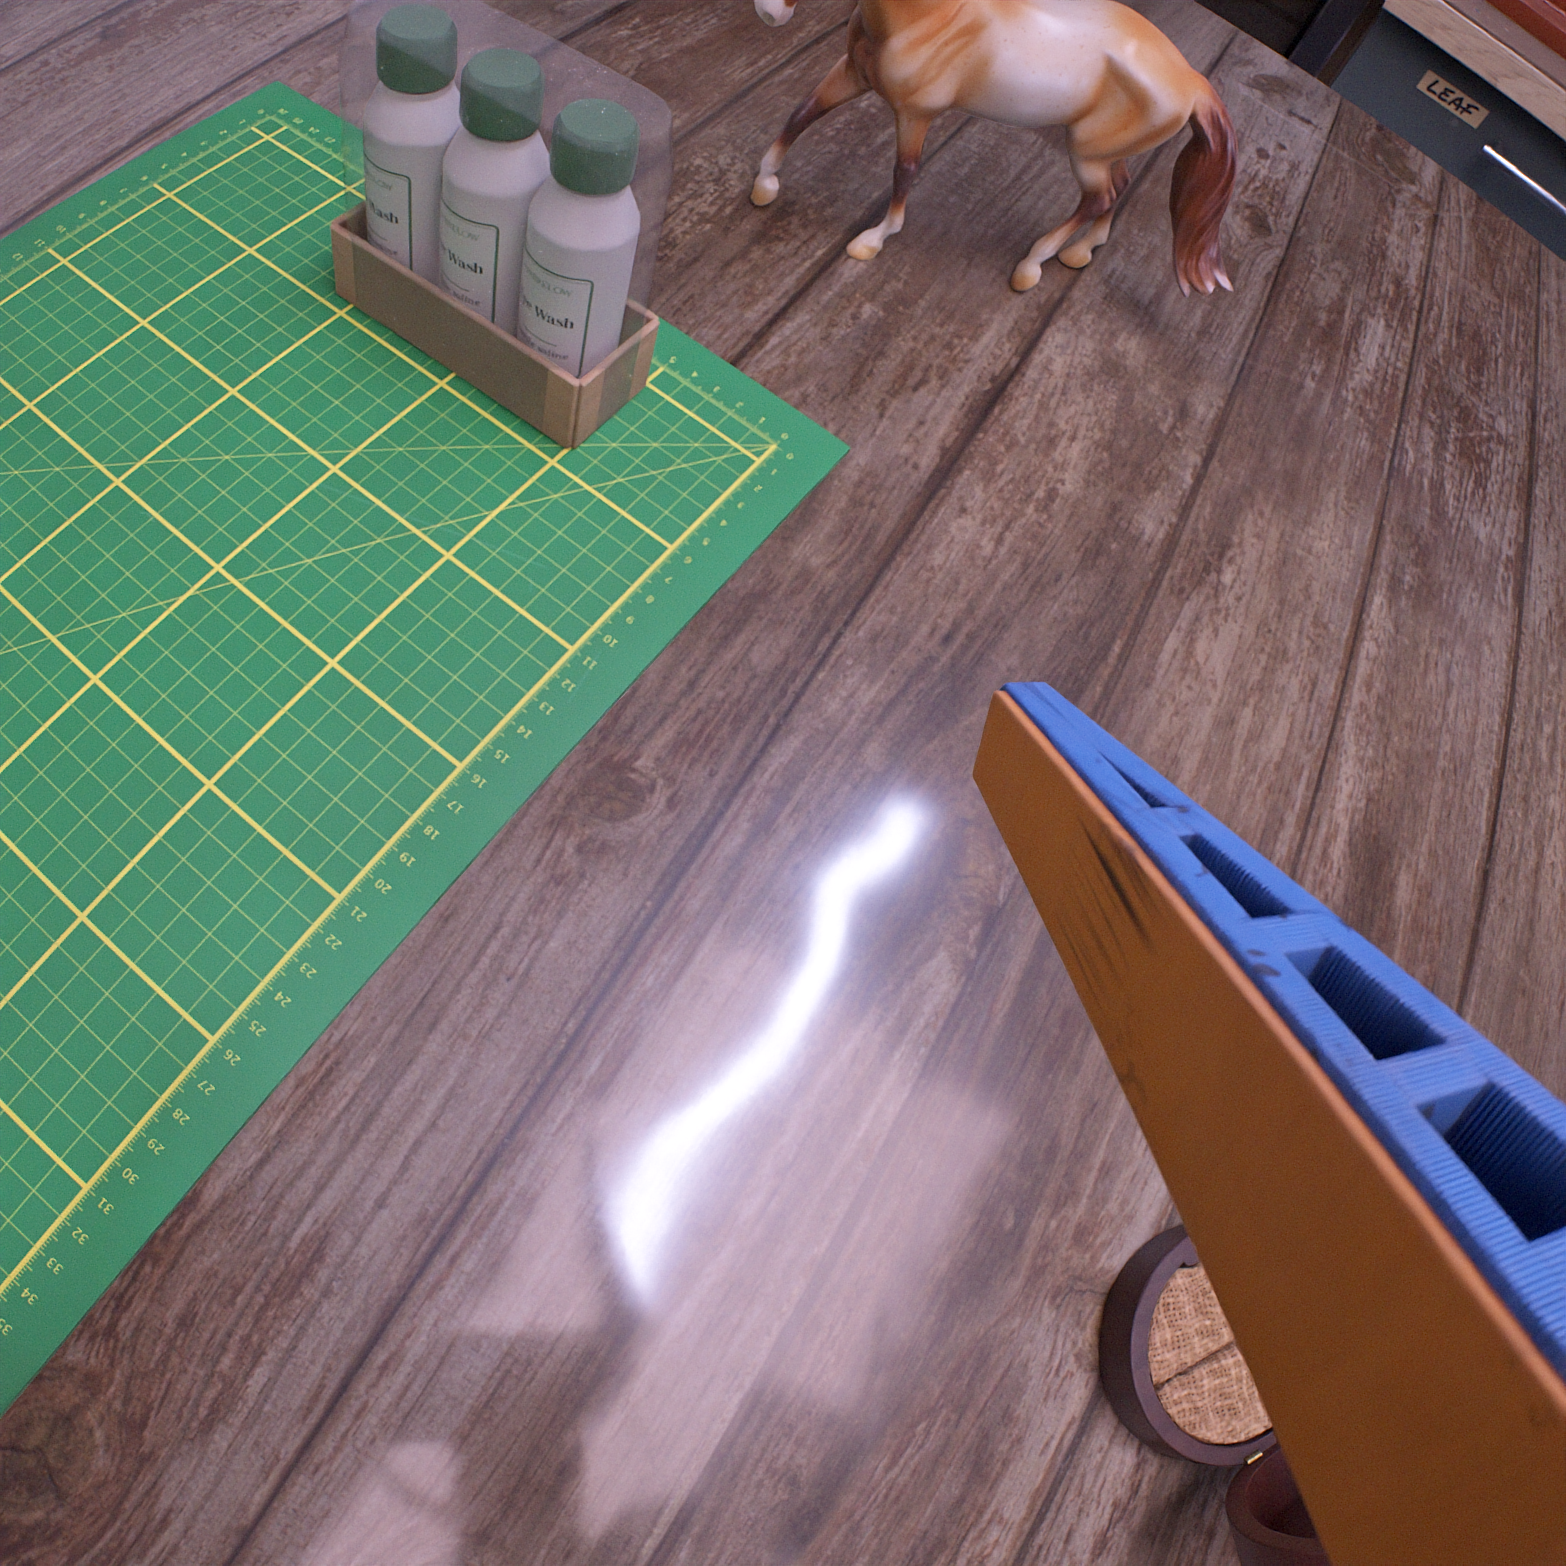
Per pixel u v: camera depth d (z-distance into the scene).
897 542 0.373
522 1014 0.280
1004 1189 0.291
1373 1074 0.050
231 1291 0.234
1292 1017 0.055
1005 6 0.330
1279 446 0.451
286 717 0.293
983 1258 0.281
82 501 0.303
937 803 0.335
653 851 0.307
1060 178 0.496
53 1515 0.201
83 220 0.346
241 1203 0.243
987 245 0.456
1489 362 0.543
